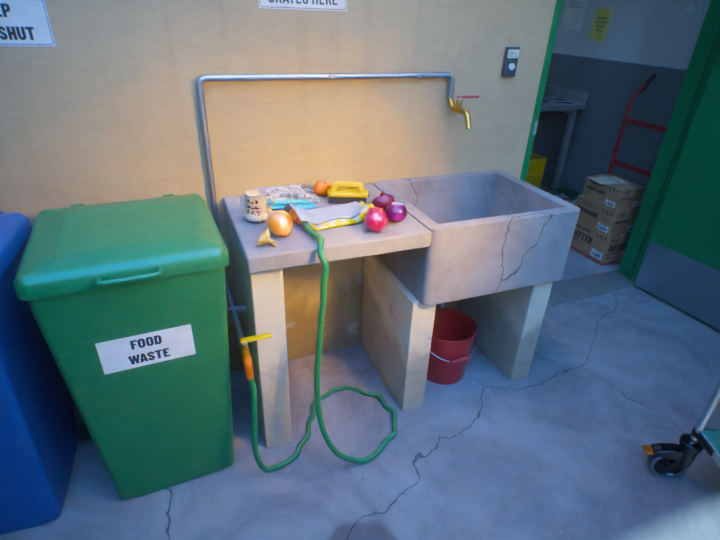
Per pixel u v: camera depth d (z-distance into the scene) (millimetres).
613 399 2085
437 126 1959
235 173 1744
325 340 2277
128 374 1332
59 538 1470
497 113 2036
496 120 2050
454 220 2162
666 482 1720
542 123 4099
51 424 1500
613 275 3079
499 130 2080
